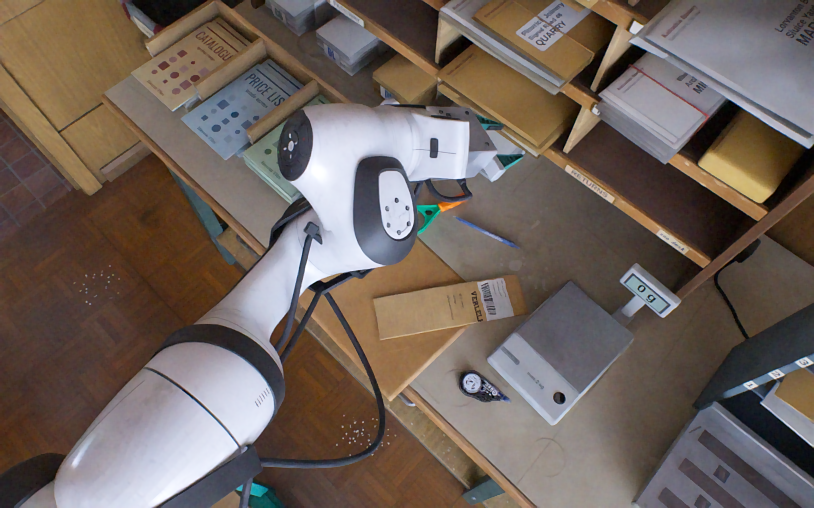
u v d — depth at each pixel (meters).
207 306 1.936
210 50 1.228
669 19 0.636
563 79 0.746
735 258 0.931
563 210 1.109
